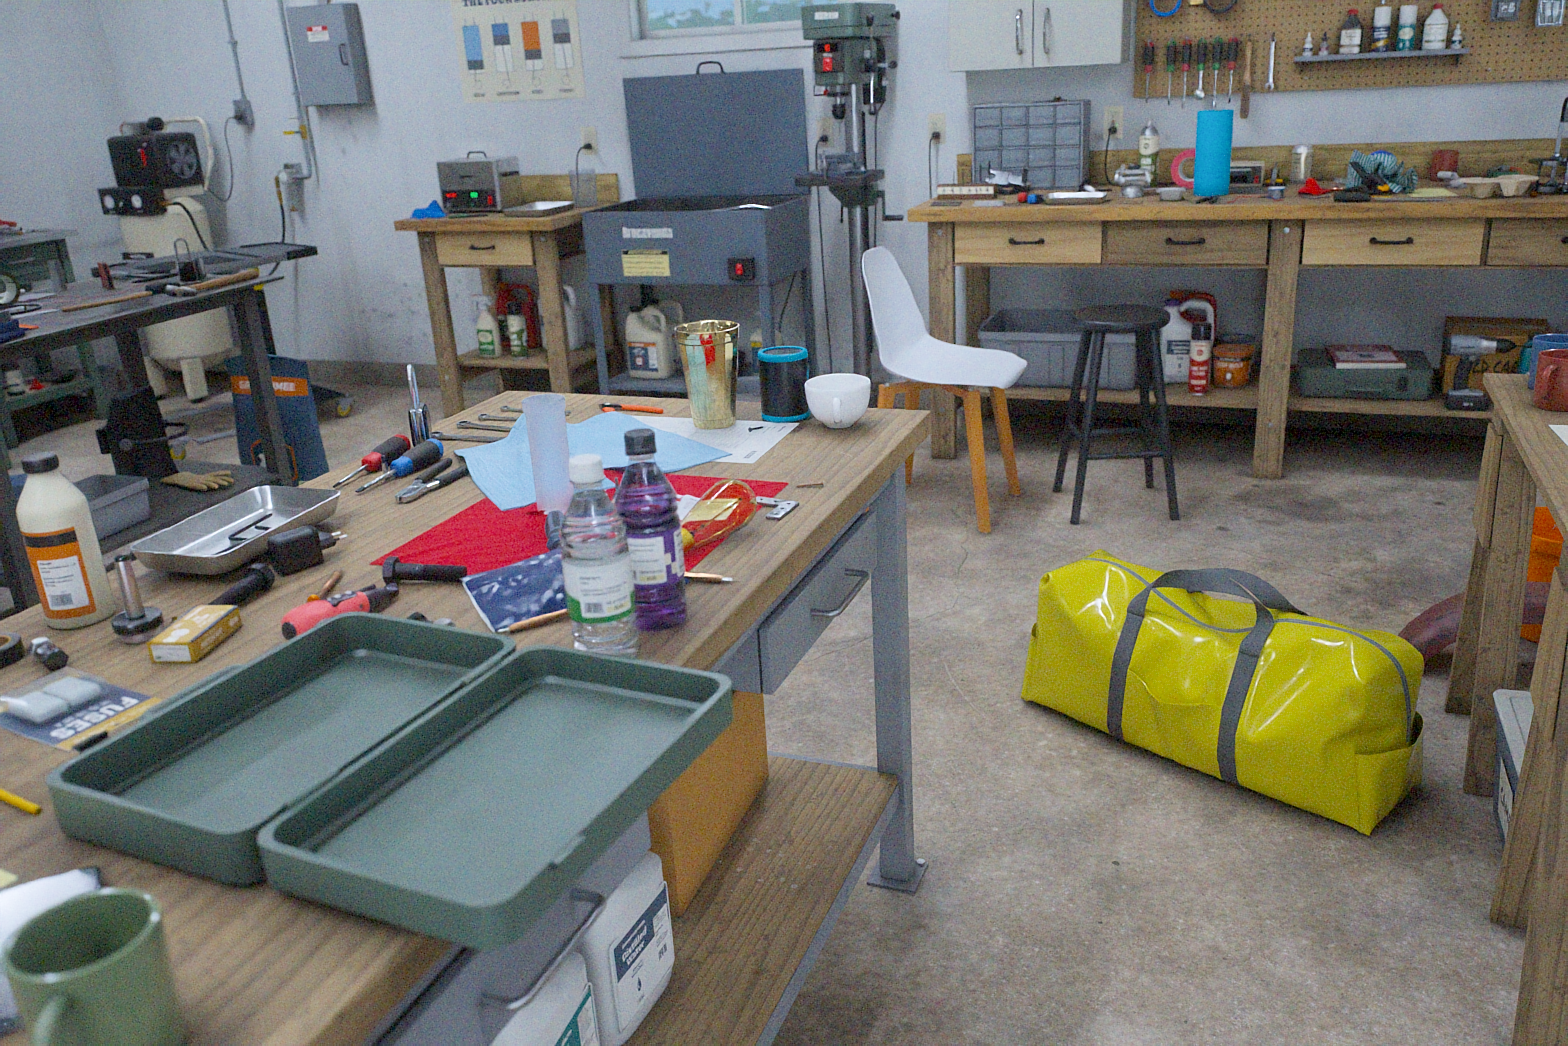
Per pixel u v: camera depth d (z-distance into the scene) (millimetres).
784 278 5260
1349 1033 1870
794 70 4884
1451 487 4016
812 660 3122
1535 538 2894
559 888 862
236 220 6207
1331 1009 1918
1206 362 4253
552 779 1007
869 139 4932
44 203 5878
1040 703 2813
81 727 1166
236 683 1146
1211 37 4356
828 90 4667
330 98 5655
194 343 5999
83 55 6006
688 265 4828
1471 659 2634
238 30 5826
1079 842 2353
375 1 5516
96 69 6076
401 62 5572
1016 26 4326
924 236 4983
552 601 1349
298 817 926
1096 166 4639
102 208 5813
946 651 3127
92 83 6062
